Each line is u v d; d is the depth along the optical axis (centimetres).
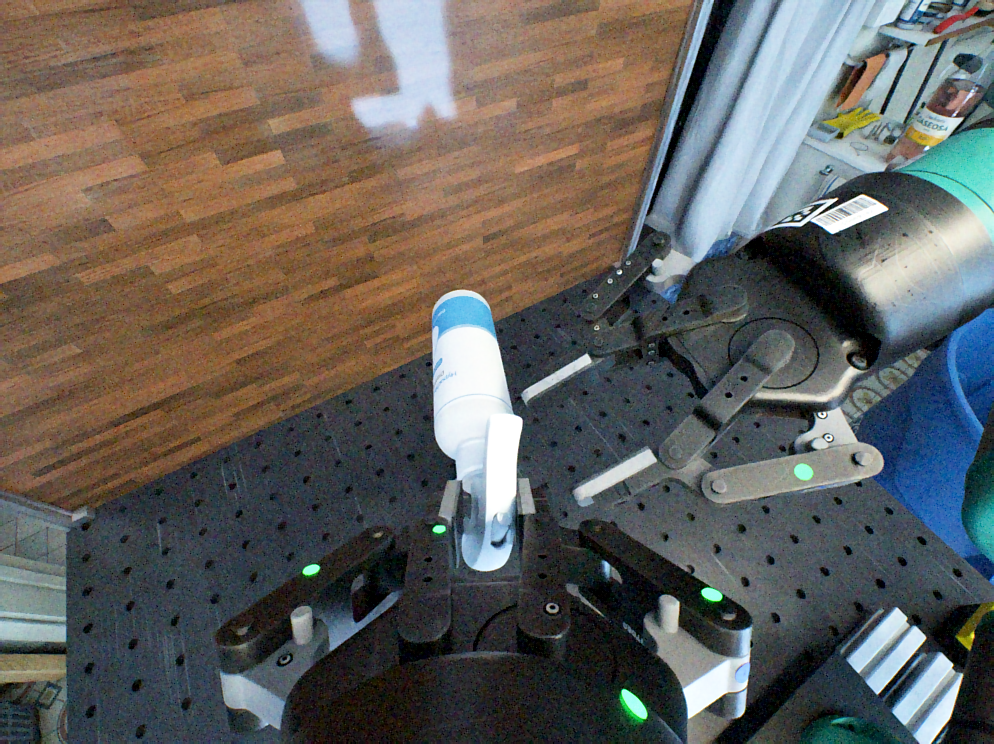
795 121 123.0
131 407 53.0
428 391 73.0
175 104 34.6
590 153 63.6
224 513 61.0
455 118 48.5
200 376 55.2
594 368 19.3
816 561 56.0
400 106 44.4
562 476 63.7
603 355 19.1
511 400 71.7
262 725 9.7
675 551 57.2
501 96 49.5
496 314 80.6
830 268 14.6
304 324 58.3
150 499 62.4
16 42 27.7
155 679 49.3
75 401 48.4
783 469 14.7
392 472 64.5
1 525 140.6
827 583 54.4
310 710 7.8
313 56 37.3
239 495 62.6
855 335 15.4
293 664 9.6
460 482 18.5
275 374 62.0
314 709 7.8
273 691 8.9
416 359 77.2
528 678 5.5
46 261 37.5
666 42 56.2
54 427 49.2
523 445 66.8
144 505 61.8
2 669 98.7
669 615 10.3
